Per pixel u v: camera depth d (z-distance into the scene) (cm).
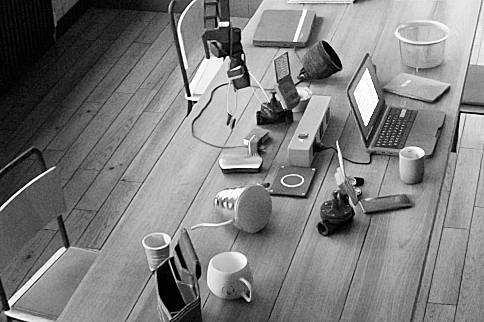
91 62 626.4
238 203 342.6
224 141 400.1
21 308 357.0
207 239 345.9
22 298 361.6
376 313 314.2
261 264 334.6
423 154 373.9
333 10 504.3
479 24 673.9
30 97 588.4
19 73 605.6
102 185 511.9
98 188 509.6
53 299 361.2
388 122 409.2
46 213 377.9
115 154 536.9
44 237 473.9
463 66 454.3
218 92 433.6
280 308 315.9
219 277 313.2
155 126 561.8
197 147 396.2
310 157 383.8
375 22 492.7
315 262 335.8
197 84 500.6
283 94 404.9
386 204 362.7
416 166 372.4
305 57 438.9
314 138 388.4
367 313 314.2
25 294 363.6
